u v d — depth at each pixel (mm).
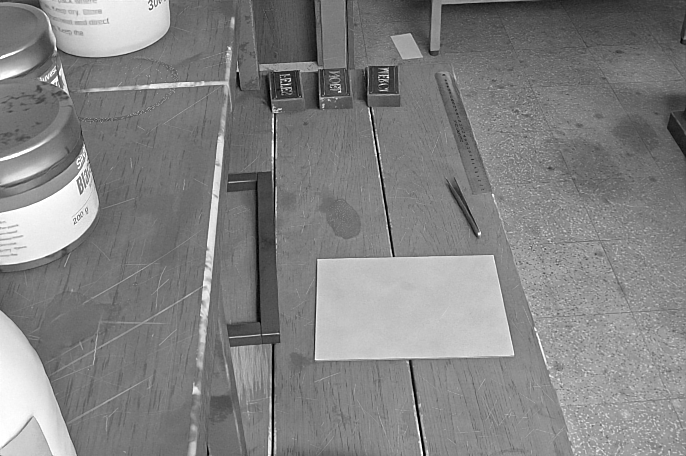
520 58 2839
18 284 387
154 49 561
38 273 393
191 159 461
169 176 449
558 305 1942
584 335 1868
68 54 559
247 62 1311
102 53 550
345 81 1310
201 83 525
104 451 315
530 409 847
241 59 1307
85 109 504
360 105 1299
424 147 1207
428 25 3043
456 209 1097
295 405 859
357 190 1133
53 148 372
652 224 2155
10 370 199
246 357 910
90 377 343
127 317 369
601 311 1923
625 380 1767
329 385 878
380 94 1282
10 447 198
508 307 958
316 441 824
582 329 1882
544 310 1931
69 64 548
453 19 3075
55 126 374
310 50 2448
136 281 387
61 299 379
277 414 851
